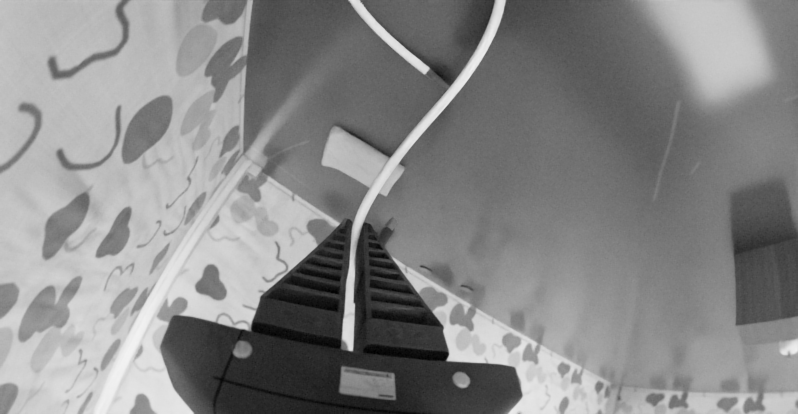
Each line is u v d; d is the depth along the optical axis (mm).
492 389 87
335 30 193
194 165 295
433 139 246
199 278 410
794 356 185
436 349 103
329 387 76
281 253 473
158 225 280
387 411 73
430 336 108
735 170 119
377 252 157
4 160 66
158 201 252
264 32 219
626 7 100
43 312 124
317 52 217
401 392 80
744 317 131
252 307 434
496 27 137
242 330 83
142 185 206
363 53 201
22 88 62
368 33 185
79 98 97
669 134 135
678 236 188
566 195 224
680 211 170
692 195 154
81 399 220
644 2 93
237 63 246
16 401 98
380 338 101
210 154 324
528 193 245
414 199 341
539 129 187
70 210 126
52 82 76
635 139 152
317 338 97
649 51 109
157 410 327
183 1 127
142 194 213
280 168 440
